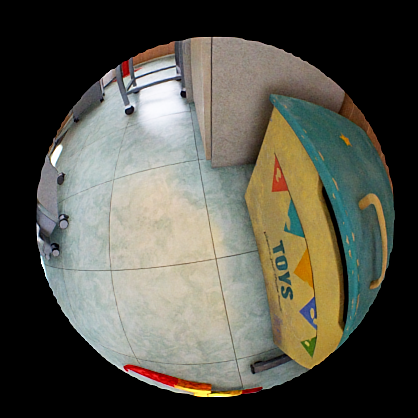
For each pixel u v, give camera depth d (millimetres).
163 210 581
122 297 465
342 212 134
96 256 511
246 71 257
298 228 254
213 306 472
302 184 223
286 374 322
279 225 333
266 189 372
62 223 498
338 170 151
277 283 374
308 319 214
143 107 839
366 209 134
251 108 385
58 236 524
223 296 486
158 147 688
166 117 775
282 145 253
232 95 336
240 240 548
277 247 355
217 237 551
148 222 565
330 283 169
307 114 190
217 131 462
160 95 895
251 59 214
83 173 653
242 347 414
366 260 112
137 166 652
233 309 469
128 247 531
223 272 512
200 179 627
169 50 1548
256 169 410
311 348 172
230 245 542
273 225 366
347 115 312
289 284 303
